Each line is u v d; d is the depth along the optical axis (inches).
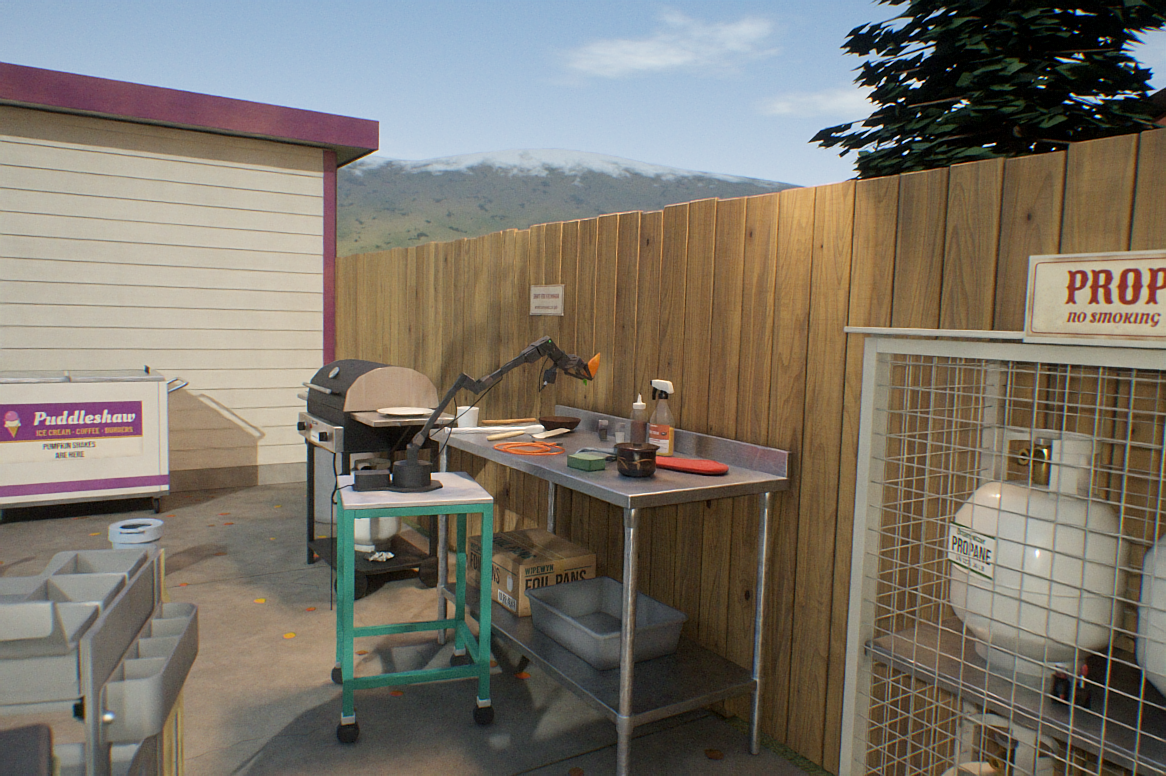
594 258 137.40
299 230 254.45
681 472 102.52
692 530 117.94
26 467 197.95
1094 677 63.32
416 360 204.88
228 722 108.67
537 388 154.44
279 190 250.25
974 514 65.28
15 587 45.18
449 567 177.76
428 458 199.81
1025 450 64.84
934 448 85.35
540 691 120.31
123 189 228.42
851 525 94.44
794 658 102.20
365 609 151.27
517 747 104.53
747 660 109.16
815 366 98.34
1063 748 75.08
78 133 221.77
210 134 239.07
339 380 160.95
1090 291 51.64
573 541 144.99
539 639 114.26
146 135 230.30
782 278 102.43
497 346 167.79
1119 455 70.59
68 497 203.16
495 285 167.91
